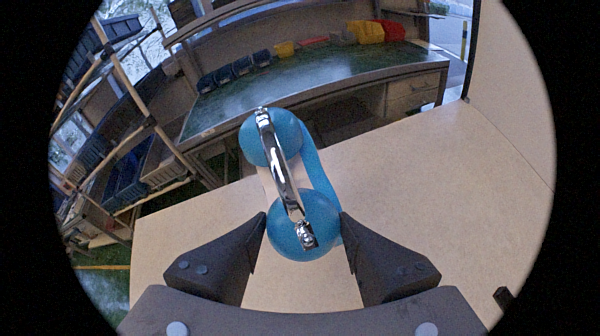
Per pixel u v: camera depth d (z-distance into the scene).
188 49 0.834
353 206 0.335
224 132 0.644
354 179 0.373
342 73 0.655
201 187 1.536
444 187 0.300
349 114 1.151
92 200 0.685
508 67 0.208
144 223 0.419
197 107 0.806
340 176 0.386
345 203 0.343
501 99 0.280
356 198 0.344
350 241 0.081
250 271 0.073
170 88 0.998
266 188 0.131
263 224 0.104
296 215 0.076
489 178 0.264
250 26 0.906
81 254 1.183
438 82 0.742
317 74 0.692
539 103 0.150
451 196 0.282
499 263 0.148
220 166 1.636
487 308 0.110
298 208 0.074
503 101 0.274
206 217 0.391
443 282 0.187
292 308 0.233
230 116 0.630
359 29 0.831
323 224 0.094
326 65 0.741
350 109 1.183
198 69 0.954
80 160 0.500
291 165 0.133
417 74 0.670
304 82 0.665
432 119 0.427
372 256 0.059
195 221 0.390
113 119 0.477
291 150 0.118
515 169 0.237
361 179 0.369
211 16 0.583
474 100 0.404
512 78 0.210
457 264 0.196
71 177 0.487
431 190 0.306
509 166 0.251
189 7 0.619
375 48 0.812
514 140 0.267
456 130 0.380
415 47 0.776
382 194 0.334
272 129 0.081
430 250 0.235
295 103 0.646
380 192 0.338
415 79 0.702
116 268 1.015
